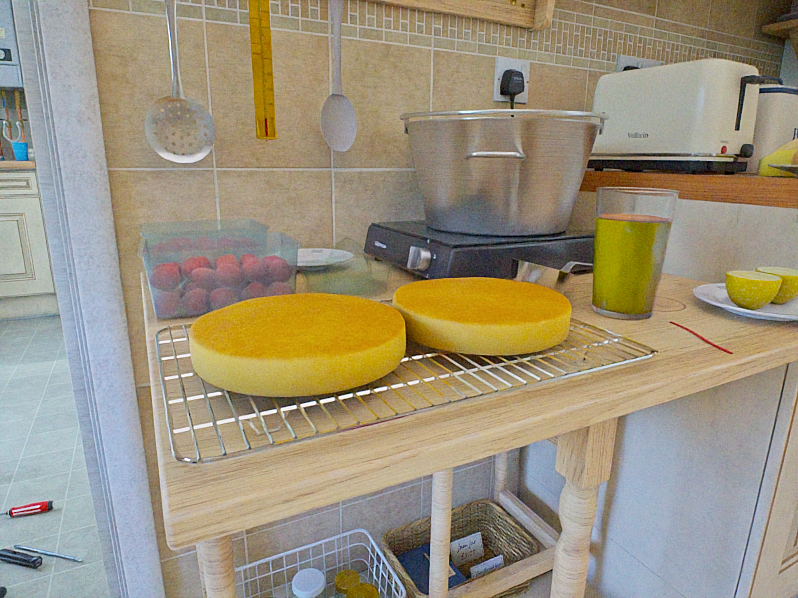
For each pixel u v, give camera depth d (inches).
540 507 50.71
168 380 16.44
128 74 29.83
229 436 13.20
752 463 31.72
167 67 30.66
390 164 38.82
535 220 30.66
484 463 50.95
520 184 29.42
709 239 32.71
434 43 38.18
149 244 32.48
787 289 24.59
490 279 22.37
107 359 32.37
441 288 20.29
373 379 14.79
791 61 57.39
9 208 110.71
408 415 13.26
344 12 34.67
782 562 34.77
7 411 75.08
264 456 12.35
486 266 28.71
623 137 38.76
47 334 108.32
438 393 14.32
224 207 34.06
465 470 49.89
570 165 30.04
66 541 49.69
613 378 17.09
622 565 42.03
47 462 62.65
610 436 20.22
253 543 40.96
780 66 58.31
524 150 28.54
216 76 32.00
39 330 110.75
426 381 15.35
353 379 14.28
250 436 13.22
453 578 42.65
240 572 41.01
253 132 33.79
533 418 14.44
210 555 25.17
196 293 22.86
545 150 28.74
